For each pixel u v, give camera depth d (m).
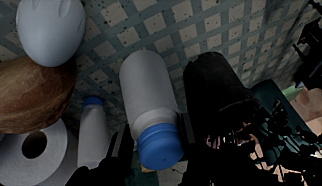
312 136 0.208
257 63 0.339
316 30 0.239
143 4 0.179
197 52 0.266
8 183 0.214
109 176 0.091
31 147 0.266
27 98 0.146
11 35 0.160
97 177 0.098
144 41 0.223
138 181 1.845
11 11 0.142
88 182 0.094
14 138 0.246
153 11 0.190
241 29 0.245
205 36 0.242
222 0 0.196
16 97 0.141
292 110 0.373
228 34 0.248
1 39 0.161
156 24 0.205
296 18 0.251
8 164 0.226
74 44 0.131
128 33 0.206
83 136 0.239
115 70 0.253
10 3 0.137
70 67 0.182
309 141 0.204
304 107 1.496
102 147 0.237
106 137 0.254
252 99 0.205
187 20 0.211
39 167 0.232
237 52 0.291
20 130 0.173
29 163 0.232
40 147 0.292
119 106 0.341
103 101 0.312
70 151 0.273
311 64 0.243
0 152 0.233
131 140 0.141
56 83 0.165
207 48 0.264
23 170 0.225
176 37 0.231
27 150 0.254
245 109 0.231
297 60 0.378
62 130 0.270
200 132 0.117
